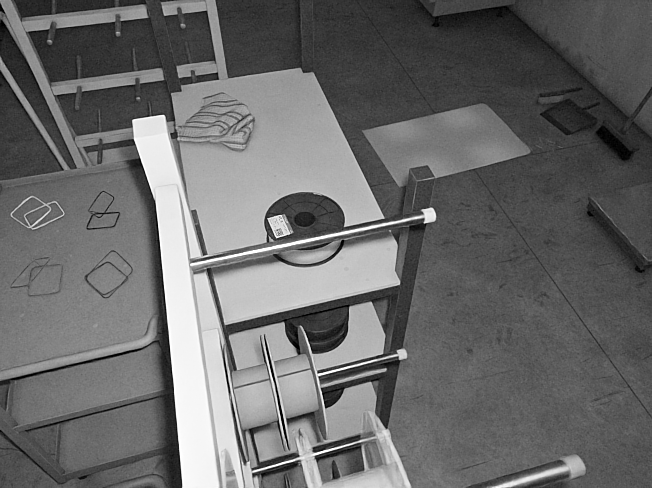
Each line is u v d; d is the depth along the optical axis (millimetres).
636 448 2011
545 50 3892
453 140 3223
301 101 1792
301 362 932
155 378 1636
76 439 1894
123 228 1663
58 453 1855
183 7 2230
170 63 1755
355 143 3215
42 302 1482
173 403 1976
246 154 1612
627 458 1988
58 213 1708
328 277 1301
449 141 3217
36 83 3657
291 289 1278
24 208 1724
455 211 2830
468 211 2829
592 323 2368
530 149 3161
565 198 2887
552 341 2309
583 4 3535
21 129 3322
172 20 4241
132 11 2191
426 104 3472
